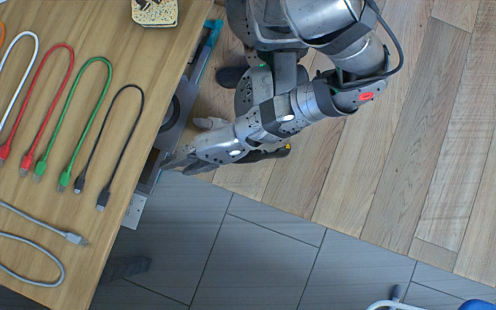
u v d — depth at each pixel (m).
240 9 1.072
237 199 1.619
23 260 0.839
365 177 1.634
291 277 1.579
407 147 1.651
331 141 1.653
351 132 1.658
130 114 0.883
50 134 0.876
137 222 1.603
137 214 1.607
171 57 0.901
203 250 1.591
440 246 1.598
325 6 0.541
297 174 1.634
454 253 1.594
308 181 1.631
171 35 0.908
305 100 0.764
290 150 1.631
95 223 0.851
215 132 0.859
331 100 0.730
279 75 0.941
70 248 0.844
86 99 0.887
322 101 0.741
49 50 0.897
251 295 1.569
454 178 1.635
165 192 1.621
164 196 1.618
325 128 1.660
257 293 1.570
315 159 1.643
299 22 0.558
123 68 0.897
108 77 0.889
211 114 1.664
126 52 0.902
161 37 0.907
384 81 0.712
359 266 1.586
